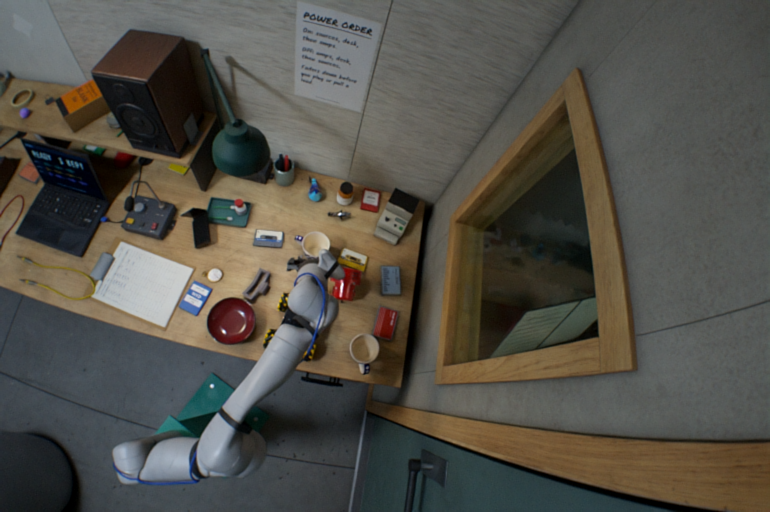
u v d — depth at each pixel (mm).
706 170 283
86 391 1341
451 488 641
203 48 801
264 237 1116
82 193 963
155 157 917
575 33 570
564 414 410
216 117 1039
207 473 553
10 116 805
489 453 533
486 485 529
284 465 1495
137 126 797
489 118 923
